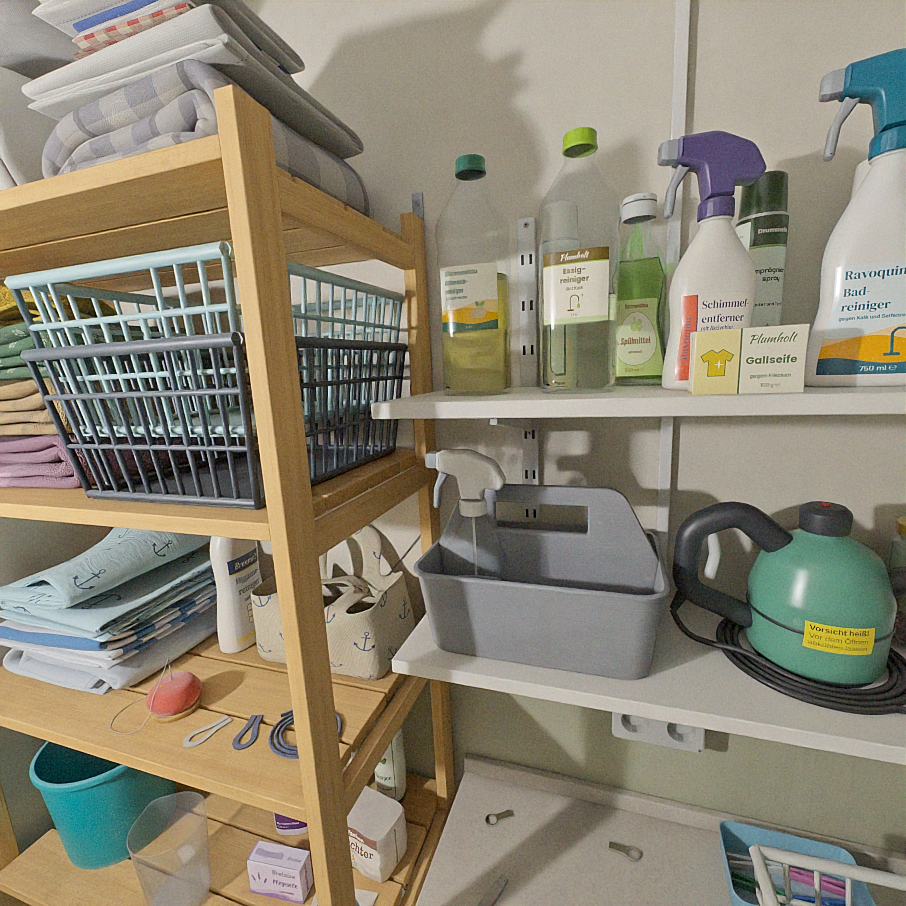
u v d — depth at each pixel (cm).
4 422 62.2
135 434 52.1
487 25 64.9
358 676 70.3
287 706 65.8
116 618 69.2
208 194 45.8
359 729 61.0
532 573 63.0
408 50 68.8
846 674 49.2
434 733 85.5
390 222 74.7
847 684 49.7
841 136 55.4
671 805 77.4
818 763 70.0
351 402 64.6
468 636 57.7
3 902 79.6
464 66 66.9
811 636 49.6
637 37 59.8
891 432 59.4
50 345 58.2
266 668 75.1
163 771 56.8
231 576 77.3
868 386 43.4
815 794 71.0
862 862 69.2
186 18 42.6
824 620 48.8
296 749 57.9
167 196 45.8
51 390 59.5
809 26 54.4
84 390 55.8
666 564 70.0
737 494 66.4
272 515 43.4
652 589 58.3
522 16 63.4
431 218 72.5
